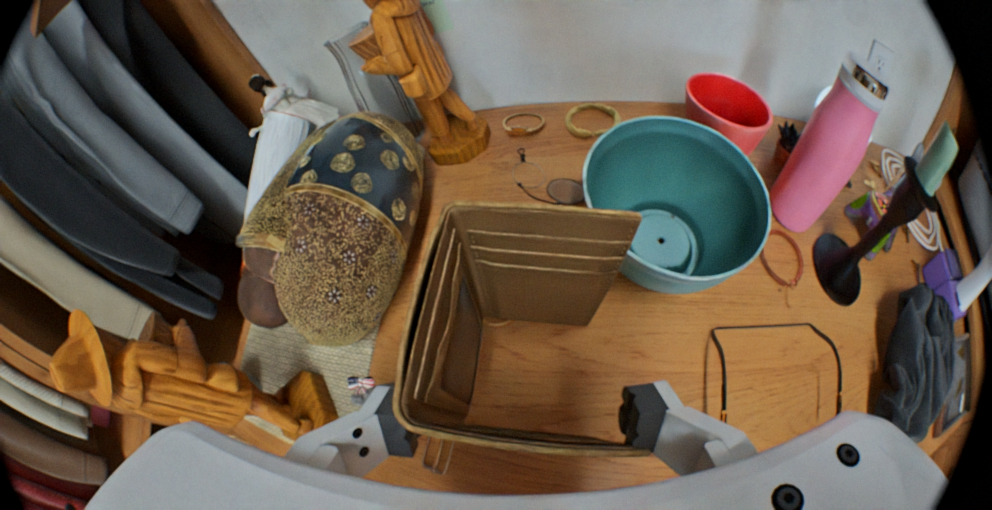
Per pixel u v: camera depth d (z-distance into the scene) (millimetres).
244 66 379
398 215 297
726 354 233
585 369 271
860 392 143
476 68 409
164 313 611
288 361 362
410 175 318
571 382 269
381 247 278
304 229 241
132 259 263
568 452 65
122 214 242
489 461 256
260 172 324
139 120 263
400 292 363
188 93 334
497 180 397
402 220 303
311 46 378
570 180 363
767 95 301
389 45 253
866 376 146
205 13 262
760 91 302
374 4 233
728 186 233
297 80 441
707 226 267
